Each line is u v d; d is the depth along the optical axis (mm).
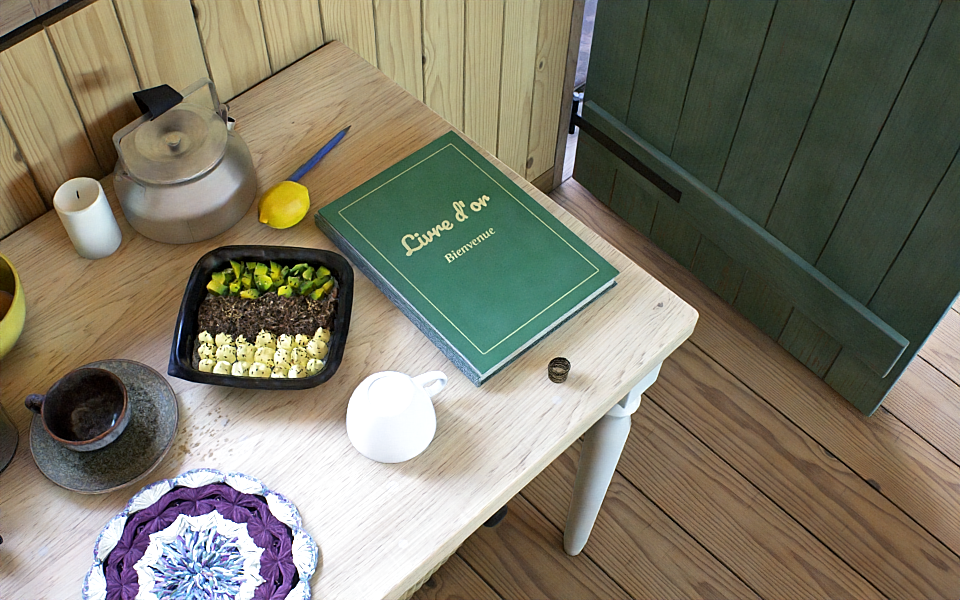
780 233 1794
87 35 1082
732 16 1581
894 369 1754
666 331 1106
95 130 1179
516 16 1681
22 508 974
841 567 1729
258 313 1071
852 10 1389
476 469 1007
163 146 1142
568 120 2068
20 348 1083
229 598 919
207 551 945
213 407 1044
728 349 1993
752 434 1882
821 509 1793
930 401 1927
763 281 1880
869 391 1843
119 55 1133
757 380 1952
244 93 1319
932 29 1301
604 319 1115
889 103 1433
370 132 1278
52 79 1085
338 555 953
